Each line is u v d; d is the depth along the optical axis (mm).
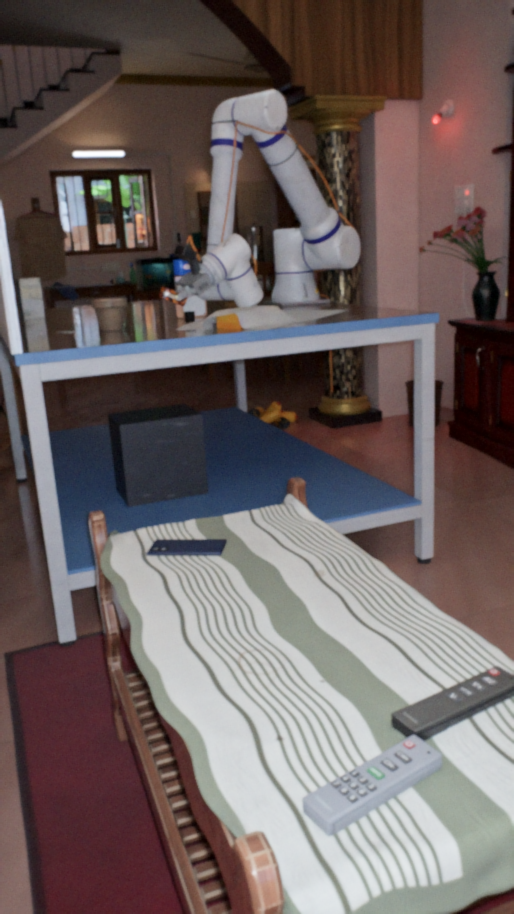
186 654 1122
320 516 2417
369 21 4099
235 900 714
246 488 2745
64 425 5076
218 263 2401
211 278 2420
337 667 1065
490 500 3156
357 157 4273
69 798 1543
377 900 707
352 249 2865
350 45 4089
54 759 1667
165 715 989
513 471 3526
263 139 2496
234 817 789
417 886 722
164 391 6130
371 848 736
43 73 8079
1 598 2498
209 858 1369
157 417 2623
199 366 7378
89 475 3027
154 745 1419
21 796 1557
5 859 1401
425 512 2520
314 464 2998
